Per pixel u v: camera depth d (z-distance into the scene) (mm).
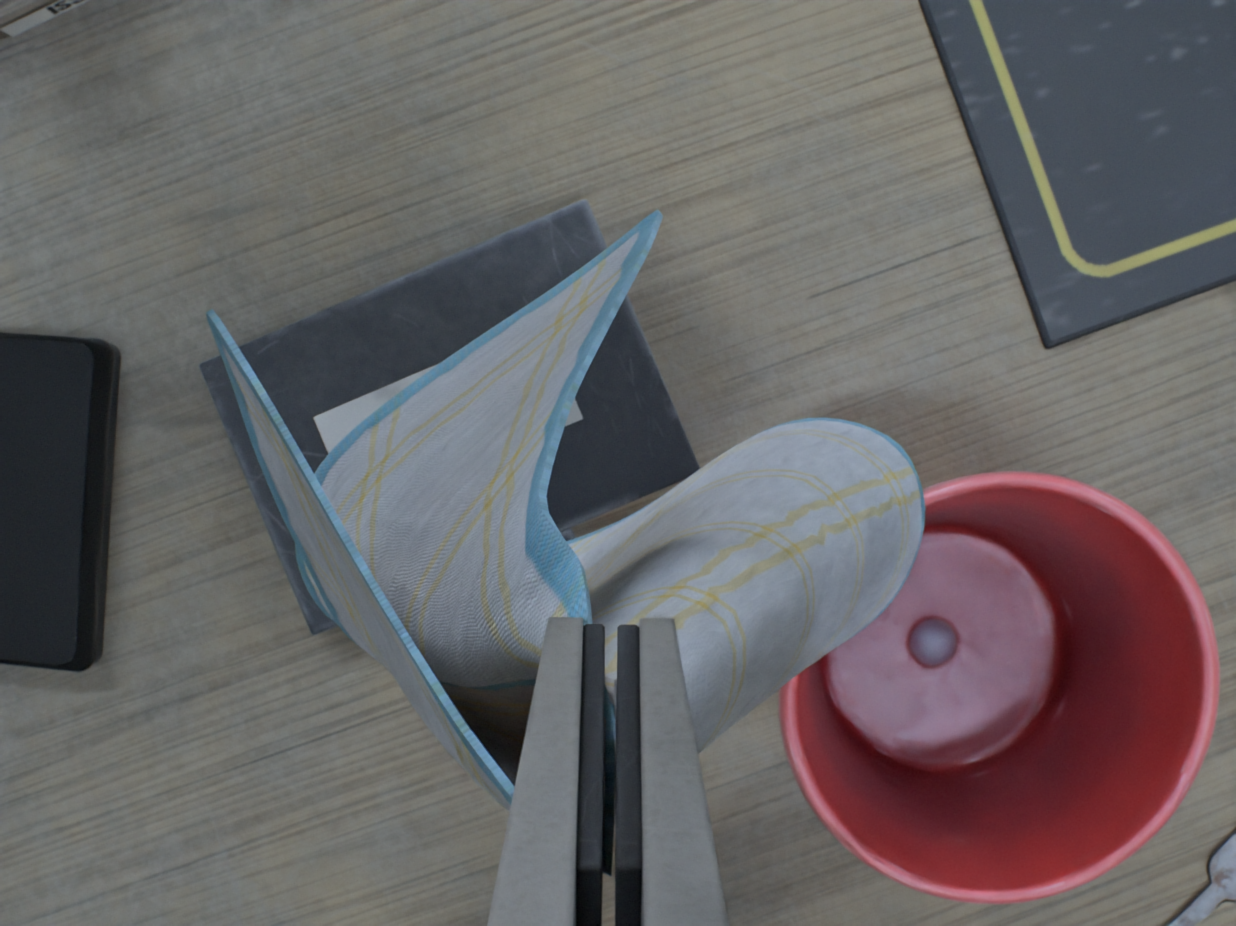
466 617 205
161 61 519
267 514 504
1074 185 520
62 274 520
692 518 285
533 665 183
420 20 520
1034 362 524
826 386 524
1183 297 521
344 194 521
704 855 135
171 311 521
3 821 524
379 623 213
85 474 509
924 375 524
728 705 217
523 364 251
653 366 504
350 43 520
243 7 519
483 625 194
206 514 522
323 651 524
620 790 144
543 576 178
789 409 524
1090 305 521
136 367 521
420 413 274
